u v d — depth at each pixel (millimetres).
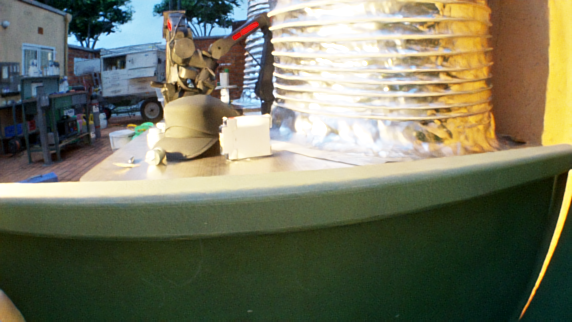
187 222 200
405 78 556
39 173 2491
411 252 284
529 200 323
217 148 663
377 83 574
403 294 295
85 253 221
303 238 256
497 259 328
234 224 206
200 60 1036
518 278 360
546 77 659
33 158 3146
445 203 242
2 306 113
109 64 5867
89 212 184
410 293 298
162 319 246
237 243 245
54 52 5076
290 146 664
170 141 603
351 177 225
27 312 214
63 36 5396
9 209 167
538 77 695
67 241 215
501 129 911
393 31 529
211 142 606
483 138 598
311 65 657
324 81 643
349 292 278
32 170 2590
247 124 555
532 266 371
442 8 494
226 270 248
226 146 546
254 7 1769
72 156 3249
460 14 501
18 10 3365
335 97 635
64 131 3615
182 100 613
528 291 367
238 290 254
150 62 5664
